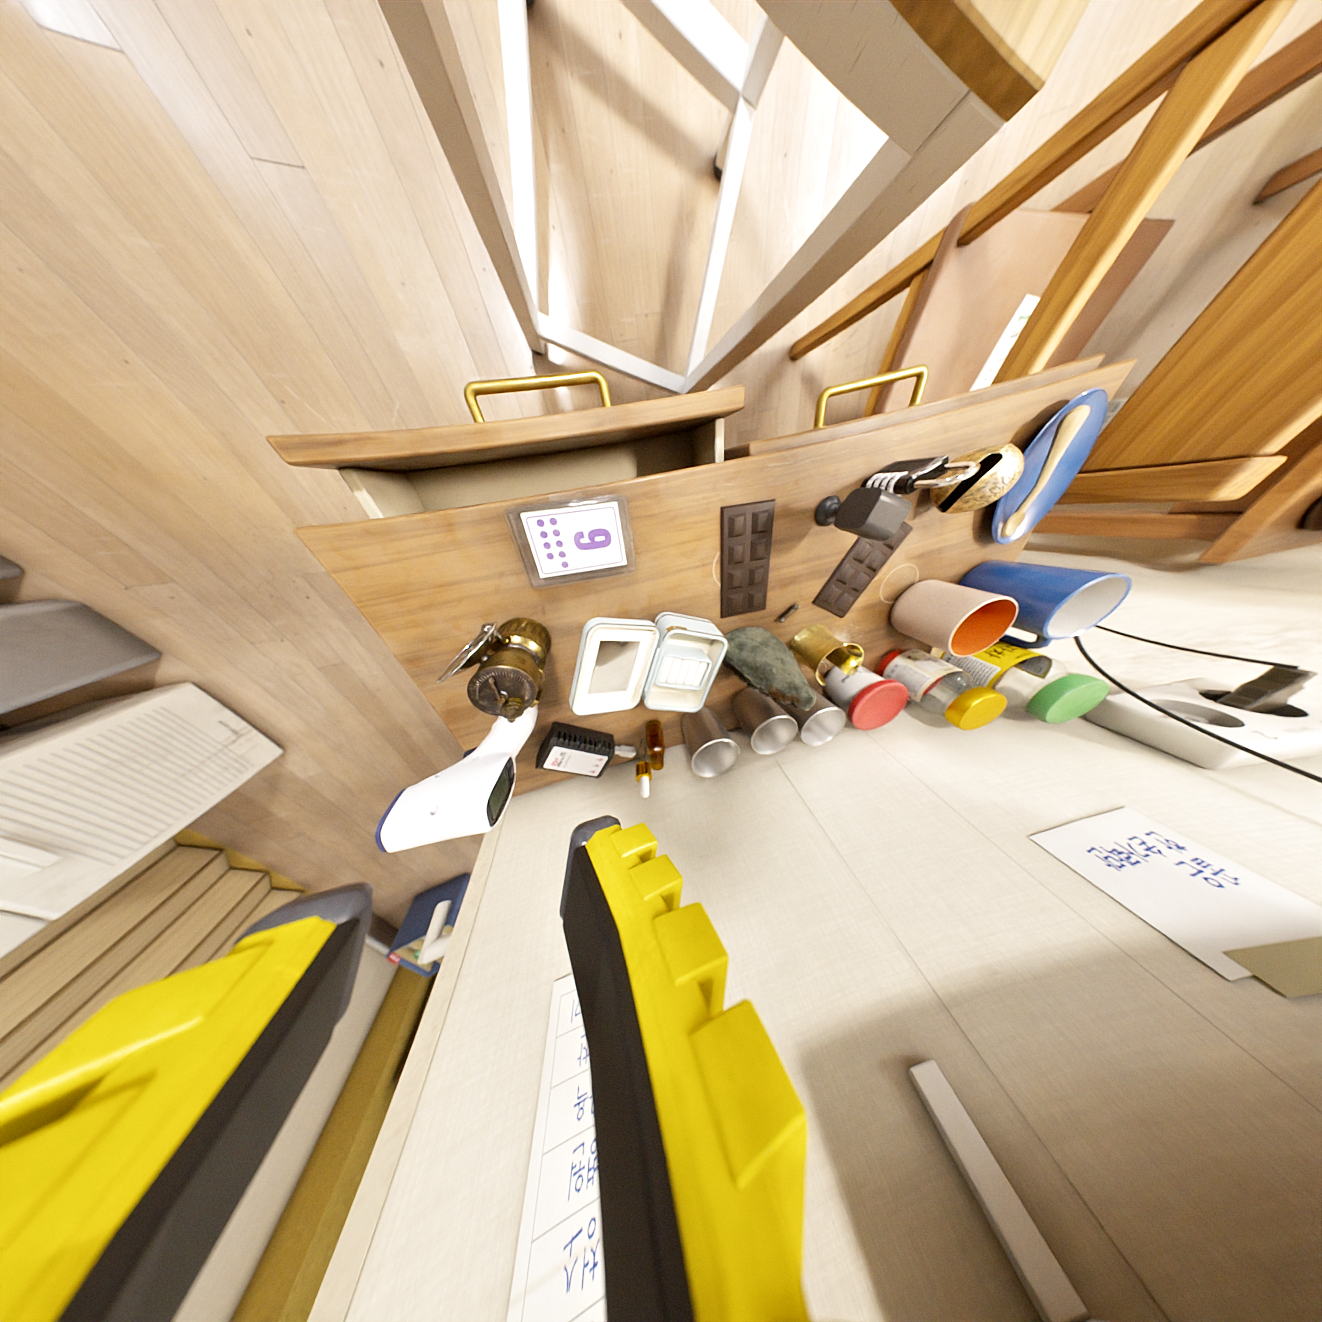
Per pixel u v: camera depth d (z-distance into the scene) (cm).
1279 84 60.2
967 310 61.2
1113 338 116.7
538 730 38.4
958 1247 19.5
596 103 69.7
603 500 28.0
